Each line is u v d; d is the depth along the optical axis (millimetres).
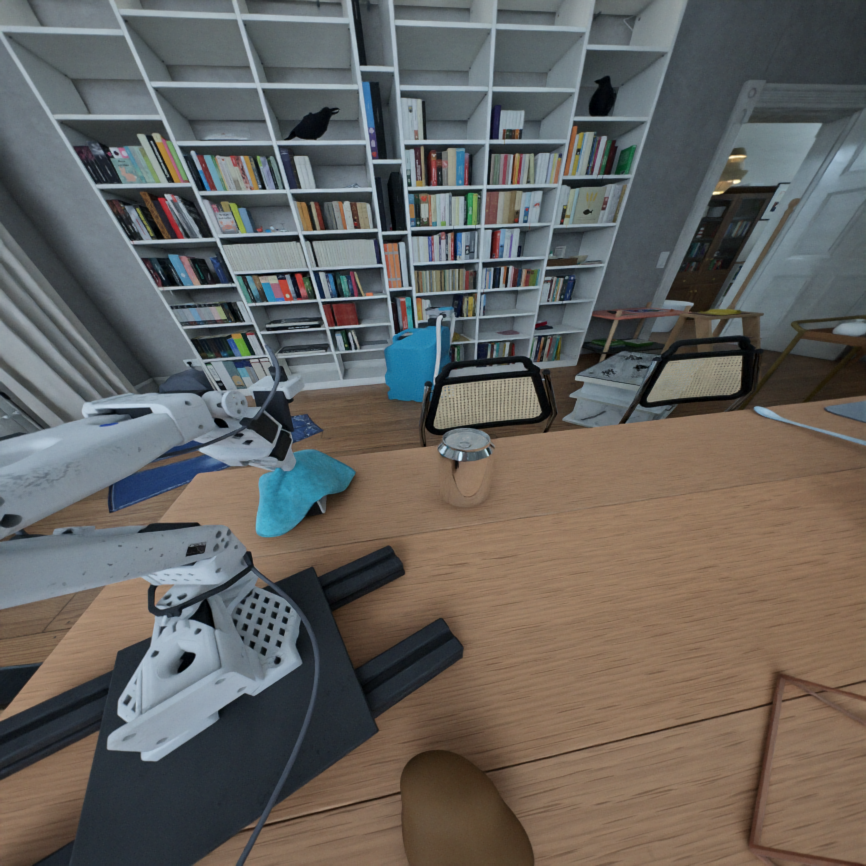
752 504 373
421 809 152
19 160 1830
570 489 414
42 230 2046
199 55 1611
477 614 270
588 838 162
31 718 199
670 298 4543
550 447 512
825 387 2220
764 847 152
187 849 147
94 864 144
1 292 1548
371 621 269
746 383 999
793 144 3795
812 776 177
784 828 162
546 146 1910
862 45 2077
